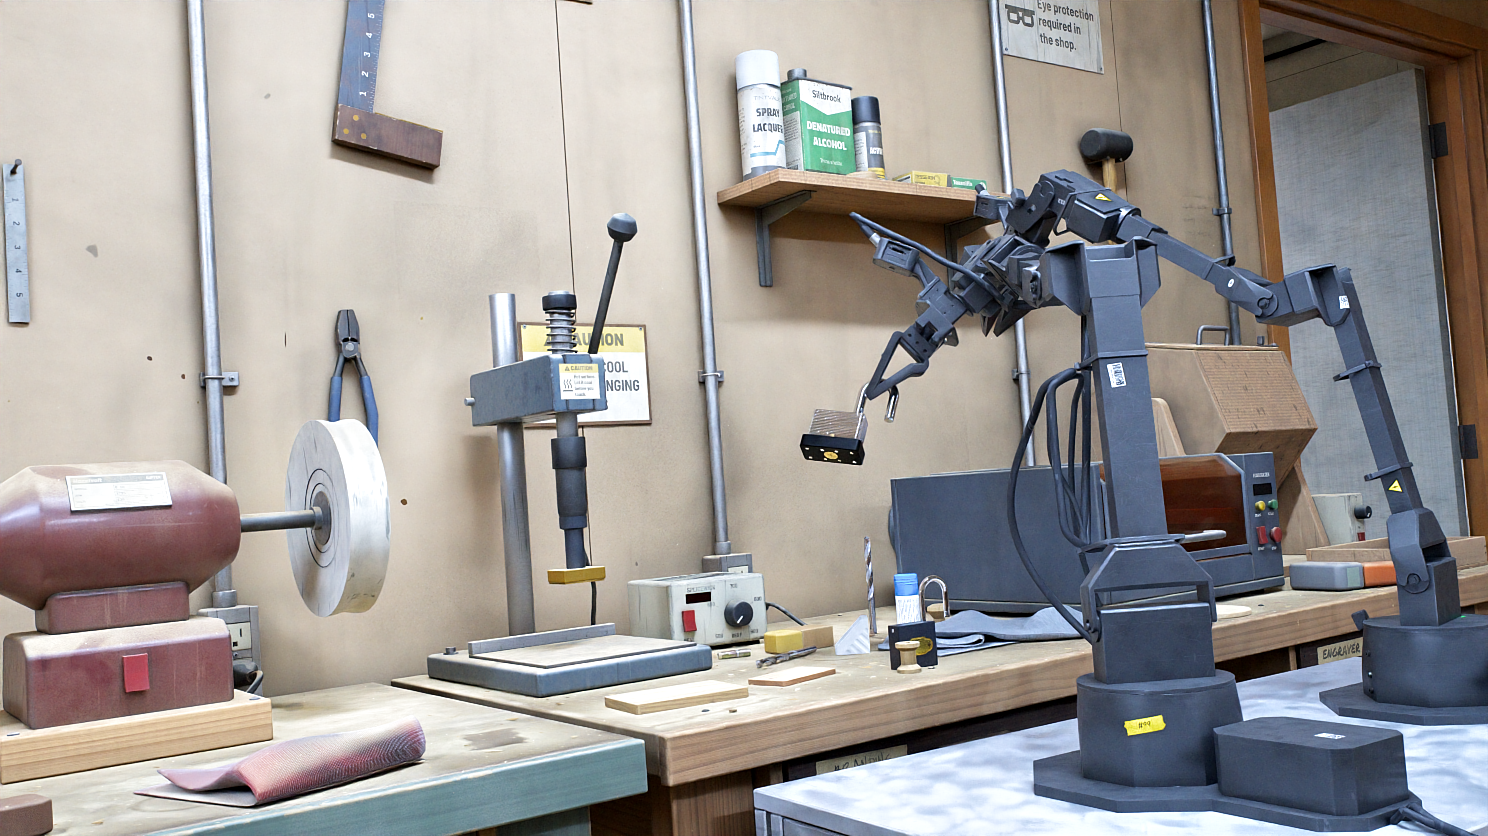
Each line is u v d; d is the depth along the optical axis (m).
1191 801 0.964
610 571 1.792
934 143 2.232
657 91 1.904
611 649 1.466
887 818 1.004
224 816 0.907
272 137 1.569
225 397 1.513
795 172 1.848
